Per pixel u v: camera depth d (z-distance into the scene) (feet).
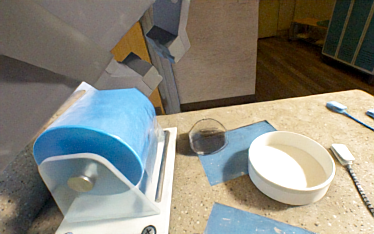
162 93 5.787
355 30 6.772
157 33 0.318
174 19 0.288
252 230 0.632
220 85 6.415
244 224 0.652
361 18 6.473
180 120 1.273
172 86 5.654
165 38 0.311
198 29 5.365
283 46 11.965
